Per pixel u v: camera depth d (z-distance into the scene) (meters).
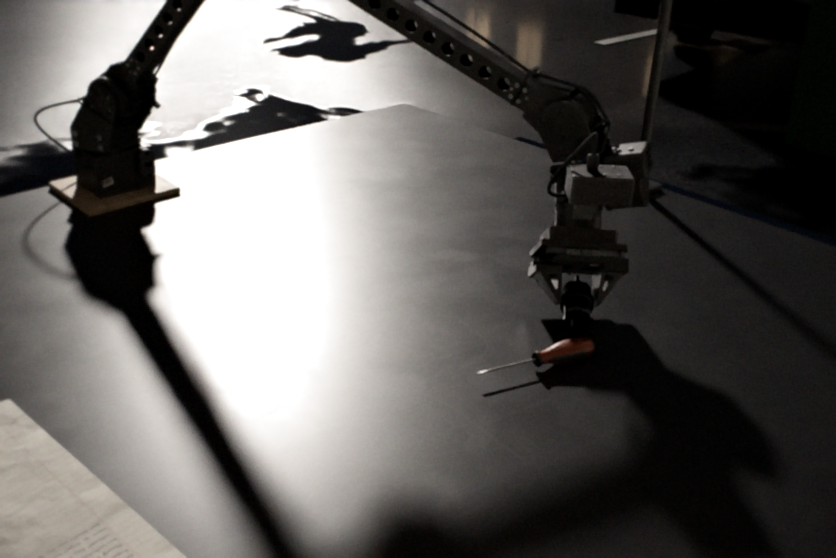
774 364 0.936
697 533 0.698
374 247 1.174
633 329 0.996
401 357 0.926
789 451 0.799
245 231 1.208
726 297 1.076
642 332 0.990
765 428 0.830
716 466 0.776
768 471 0.771
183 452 0.770
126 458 0.759
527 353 0.941
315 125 1.668
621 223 1.279
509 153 1.554
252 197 1.323
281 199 1.319
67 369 0.882
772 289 1.100
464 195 1.360
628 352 0.950
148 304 1.011
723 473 0.767
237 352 0.923
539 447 0.794
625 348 0.957
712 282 1.113
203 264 1.110
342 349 0.936
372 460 0.769
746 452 0.796
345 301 1.034
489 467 0.766
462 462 0.771
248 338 0.950
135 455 0.763
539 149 1.581
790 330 1.006
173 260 1.118
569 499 0.731
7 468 0.739
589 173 0.885
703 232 1.260
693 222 1.293
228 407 0.833
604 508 0.722
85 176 1.290
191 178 1.389
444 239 1.206
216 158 1.479
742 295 1.082
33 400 0.831
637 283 1.103
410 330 0.977
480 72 1.031
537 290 1.076
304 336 0.958
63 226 1.204
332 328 0.976
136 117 1.260
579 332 0.967
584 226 0.994
